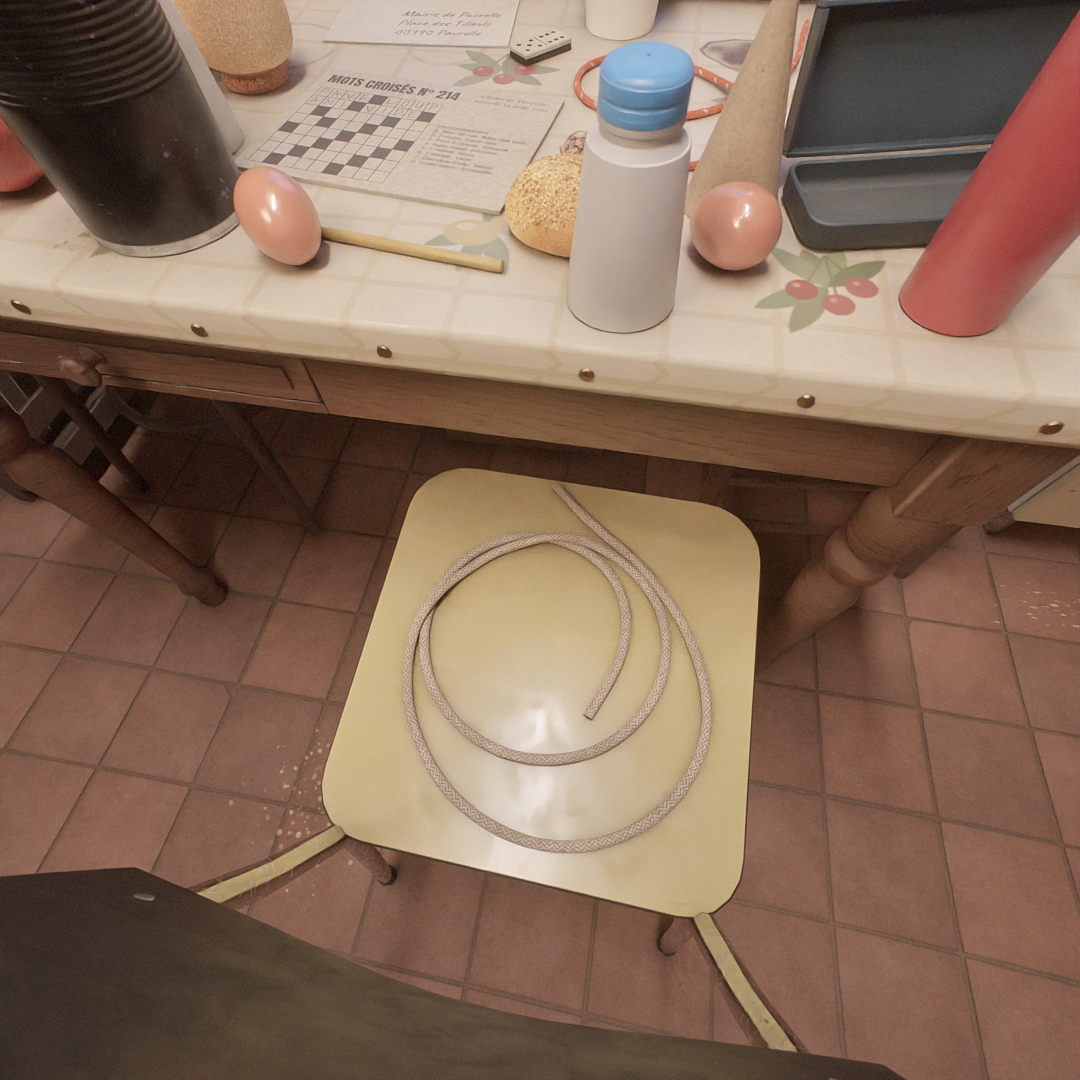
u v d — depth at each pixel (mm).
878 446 393
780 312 308
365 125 413
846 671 959
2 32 256
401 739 483
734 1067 217
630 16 466
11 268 340
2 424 624
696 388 305
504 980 761
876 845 830
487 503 601
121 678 981
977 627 994
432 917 798
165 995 172
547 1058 205
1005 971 759
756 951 771
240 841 852
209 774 900
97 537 1126
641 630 527
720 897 421
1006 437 296
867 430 382
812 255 332
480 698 499
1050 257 257
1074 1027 732
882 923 784
